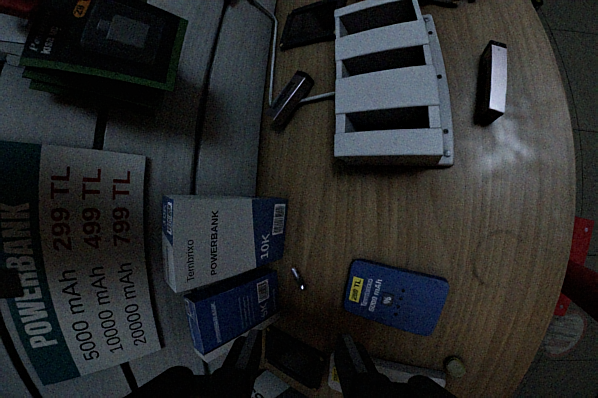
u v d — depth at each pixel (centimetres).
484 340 11.3
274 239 23.6
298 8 24.3
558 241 8.5
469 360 11.7
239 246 19.1
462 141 14.2
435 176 15.7
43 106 7.6
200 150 20.5
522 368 8.1
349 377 6.7
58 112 8.7
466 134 14.0
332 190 21.7
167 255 14.2
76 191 10.3
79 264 10.2
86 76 8.3
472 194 13.7
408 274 15.7
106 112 12.5
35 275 7.0
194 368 18.7
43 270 7.7
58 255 8.9
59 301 8.3
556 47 38.4
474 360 11.4
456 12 12.9
